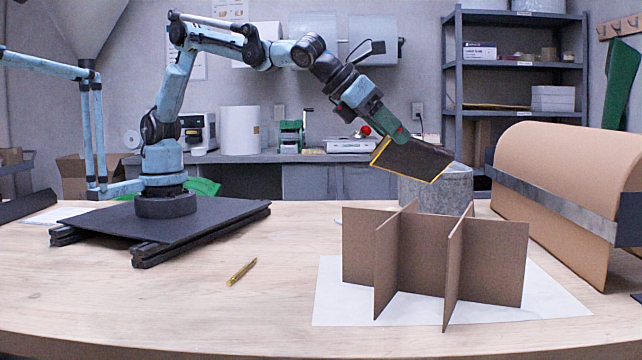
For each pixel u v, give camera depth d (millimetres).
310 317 631
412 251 689
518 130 1118
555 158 849
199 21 821
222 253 917
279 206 1341
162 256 859
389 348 540
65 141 3359
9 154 2899
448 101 3128
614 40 2182
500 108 2870
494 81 3082
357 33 2666
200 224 967
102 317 618
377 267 604
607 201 642
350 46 2681
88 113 908
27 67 745
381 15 2726
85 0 2533
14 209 1178
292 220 1176
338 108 734
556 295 656
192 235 895
